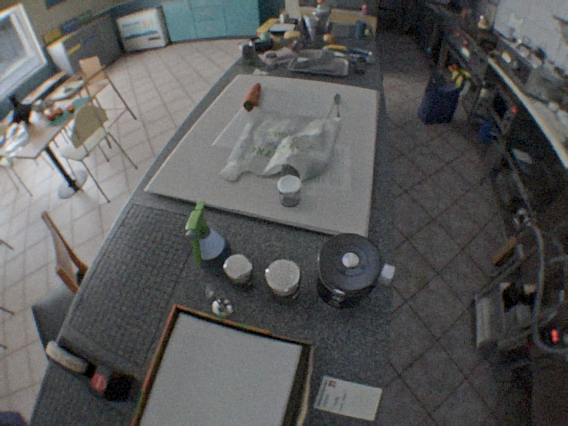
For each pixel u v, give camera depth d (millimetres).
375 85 1200
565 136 919
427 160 2130
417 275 1530
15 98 1426
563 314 728
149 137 2488
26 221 1928
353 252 533
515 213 1548
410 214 1803
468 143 2281
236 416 421
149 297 621
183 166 871
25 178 2333
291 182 713
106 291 628
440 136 2336
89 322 572
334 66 1331
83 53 3442
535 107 1174
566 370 605
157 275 641
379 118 1024
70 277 761
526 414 886
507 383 1036
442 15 2586
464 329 1290
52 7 2708
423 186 1954
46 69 3149
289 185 707
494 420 924
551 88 1131
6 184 2320
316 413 456
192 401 437
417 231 1718
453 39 2421
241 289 610
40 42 2811
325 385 490
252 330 522
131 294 625
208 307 606
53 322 918
